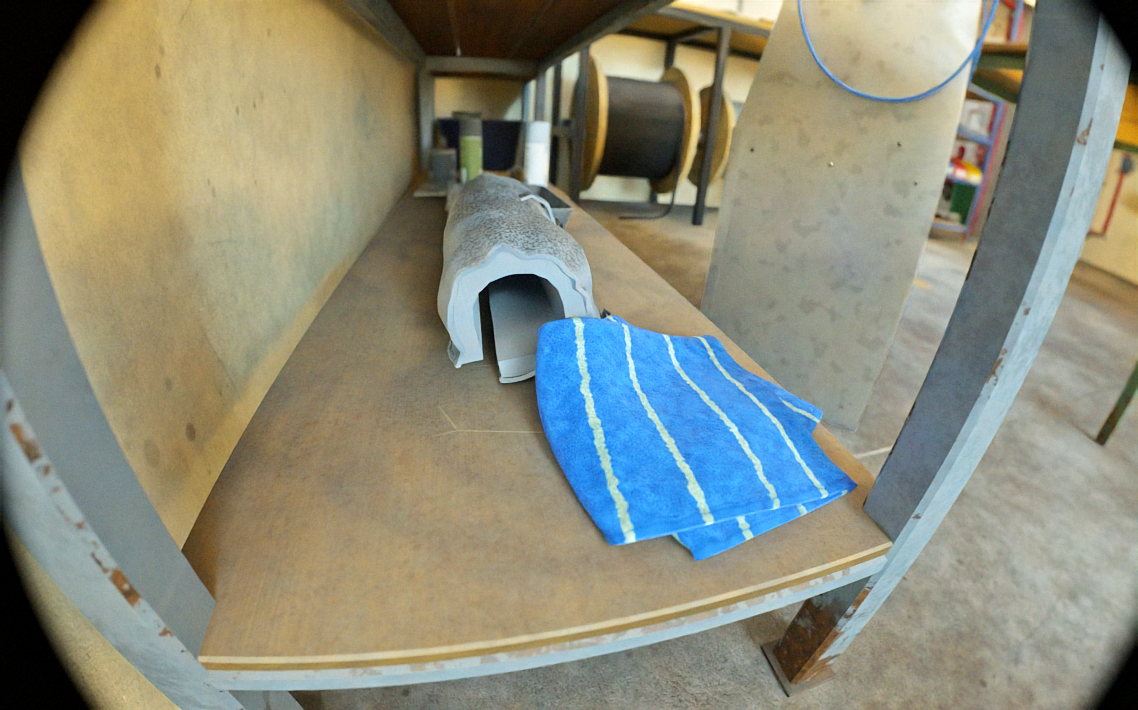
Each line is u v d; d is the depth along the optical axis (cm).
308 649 16.9
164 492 24.6
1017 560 45.4
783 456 29.4
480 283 32.0
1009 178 16.9
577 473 26.8
